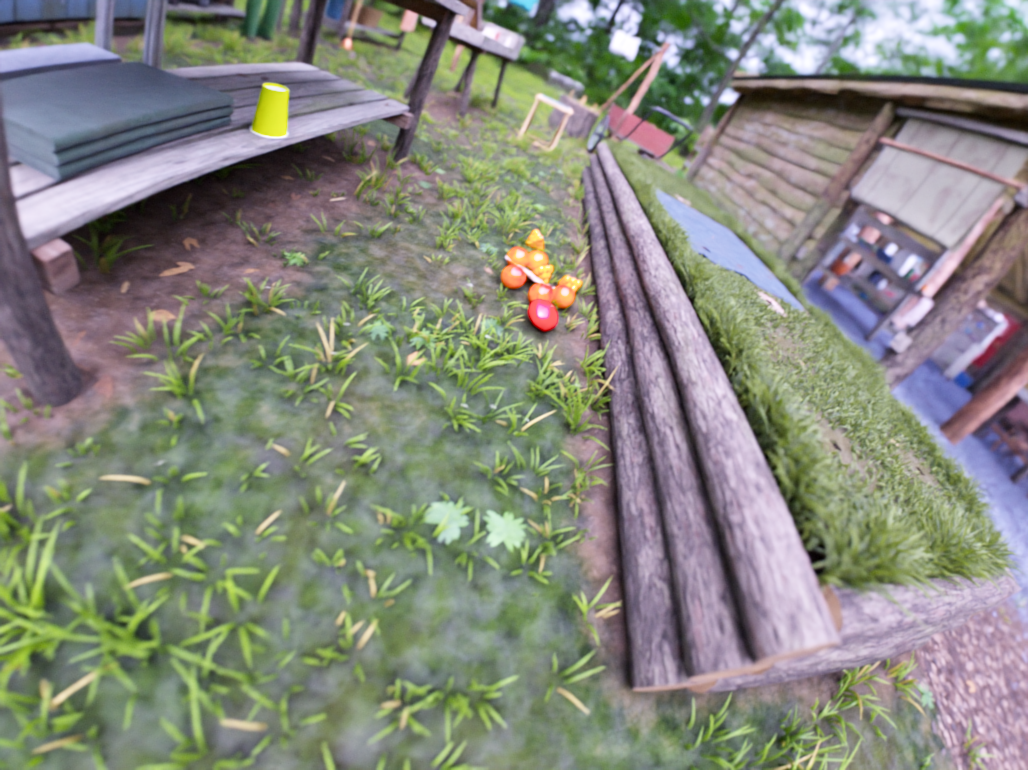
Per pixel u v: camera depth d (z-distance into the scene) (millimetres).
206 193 837
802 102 3912
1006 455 2931
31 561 185
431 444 647
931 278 5321
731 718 418
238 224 819
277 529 411
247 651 266
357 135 1639
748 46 10918
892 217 2290
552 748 328
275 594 348
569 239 1776
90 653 168
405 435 635
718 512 461
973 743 392
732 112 5457
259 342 619
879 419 815
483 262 1251
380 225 1136
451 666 376
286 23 3225
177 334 515
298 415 558
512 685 383
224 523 377
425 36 9662
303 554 404
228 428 475
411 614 410
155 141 503
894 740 407
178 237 684
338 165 1319
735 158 4974
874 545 372
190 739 180
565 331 1147
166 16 1901
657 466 627
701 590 416
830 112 3390
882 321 3530
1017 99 1477
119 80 491
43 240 287
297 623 335
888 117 2547
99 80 456
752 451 502
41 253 282
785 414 519
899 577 328
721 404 584
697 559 453
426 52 1368
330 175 1232
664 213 1400
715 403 591
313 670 302
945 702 492
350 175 1301
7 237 217
